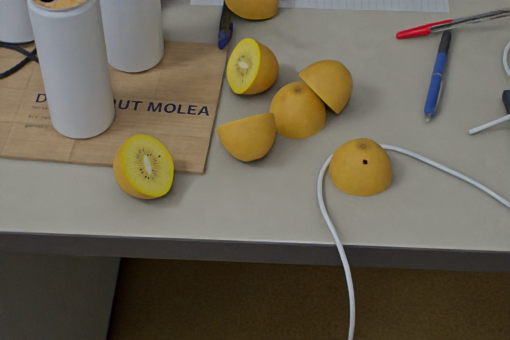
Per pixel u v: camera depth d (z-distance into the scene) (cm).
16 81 99.0
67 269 133.0
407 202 89.2
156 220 87.9
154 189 87.4
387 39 103.6
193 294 175.3
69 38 85.1
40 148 93.1
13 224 87.7
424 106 97.1
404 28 104.7
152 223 87.7
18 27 100.5
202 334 169.9
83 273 143.2
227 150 91.0
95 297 152.4
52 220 87.9
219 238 86.6
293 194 89.8
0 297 103.2
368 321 171.5
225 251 87.3
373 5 107.2
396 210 88.6
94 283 151.3
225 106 97.2
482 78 99.7
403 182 90.7
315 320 171.7
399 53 102.2
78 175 91.4
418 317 172.0
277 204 89.1
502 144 93.8
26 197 89.7
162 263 179.7
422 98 97.9
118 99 97.3
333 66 93.3
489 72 100.3
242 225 87.5
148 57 98.6
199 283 176.8
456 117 96.1
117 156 87.1
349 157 88.7
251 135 89.0
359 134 94.7
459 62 101.3
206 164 92.2
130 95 97.7
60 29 84.3
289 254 87.2
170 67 100.3
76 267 138.5
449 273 178.1
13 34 100.9
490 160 92.5
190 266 179.3
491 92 98.4
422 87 98.9
